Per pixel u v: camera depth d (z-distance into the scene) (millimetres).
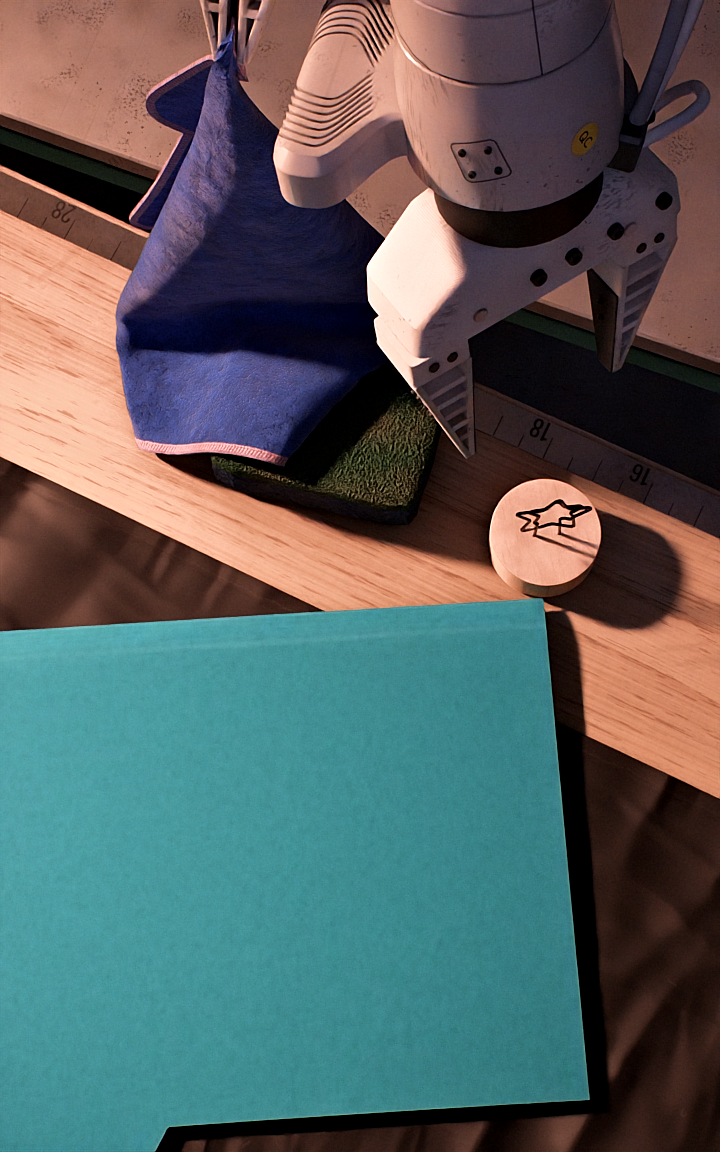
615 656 871
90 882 837
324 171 634
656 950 832
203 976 826
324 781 848
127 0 1019
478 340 1619
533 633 866
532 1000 822
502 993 823
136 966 827
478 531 888
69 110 1001
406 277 682
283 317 901
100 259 928
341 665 863
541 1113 814
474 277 668
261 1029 820
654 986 828
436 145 625
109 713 857
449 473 896
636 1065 819
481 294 676
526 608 871
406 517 876
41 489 894
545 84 598
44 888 837
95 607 878
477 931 830
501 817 843
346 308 901
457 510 891
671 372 992
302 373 865
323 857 839
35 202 937
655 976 829
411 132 634
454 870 837
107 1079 815
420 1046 817
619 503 891
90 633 869
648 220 698
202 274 824
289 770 850
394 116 639
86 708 858
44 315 920
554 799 845
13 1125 810
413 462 865
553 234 661
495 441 900
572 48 592
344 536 888
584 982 829
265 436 857
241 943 829
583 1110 814
